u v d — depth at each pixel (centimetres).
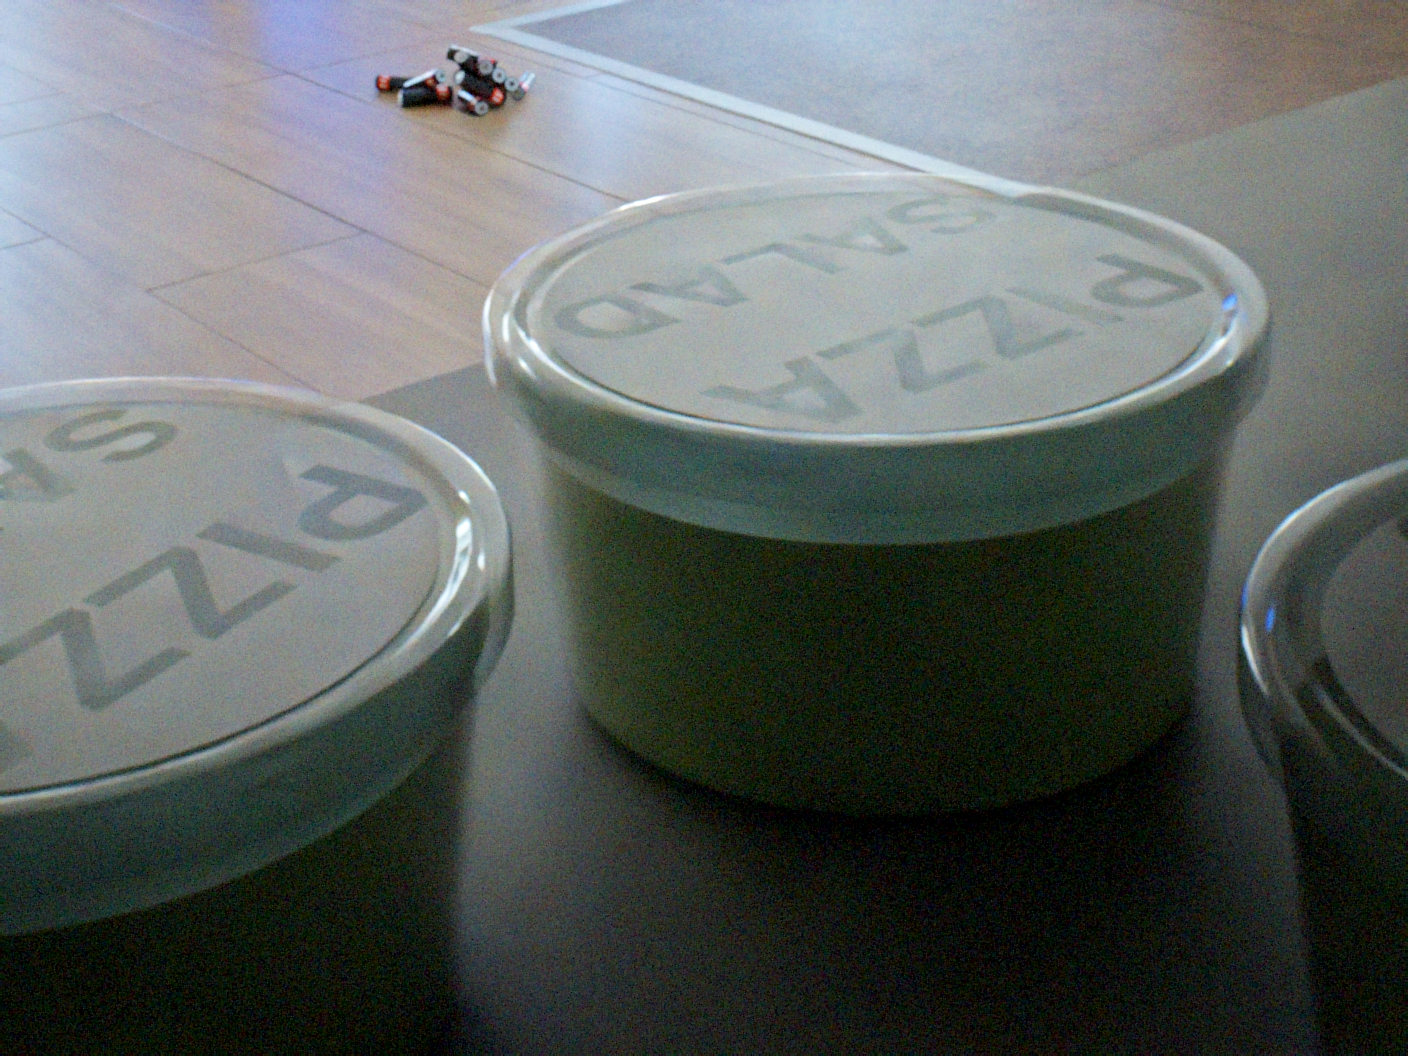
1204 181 62.2
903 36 242.8
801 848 34.8
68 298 182.7
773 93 225.7
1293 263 56.2
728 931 33.0
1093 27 242.3
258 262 188.2
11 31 264.9
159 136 223.2
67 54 253.8
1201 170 63.1
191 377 166.3
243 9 269.0
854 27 247.2
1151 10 247.5
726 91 227.1
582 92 229.5
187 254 190.9
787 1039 30.8
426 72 239.4
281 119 226.1
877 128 213.3
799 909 33.4
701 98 224.7
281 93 234.8
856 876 34.1
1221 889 33.3
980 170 200.5
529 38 249.2
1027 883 33.7
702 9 257.8
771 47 241.5
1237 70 224.8
